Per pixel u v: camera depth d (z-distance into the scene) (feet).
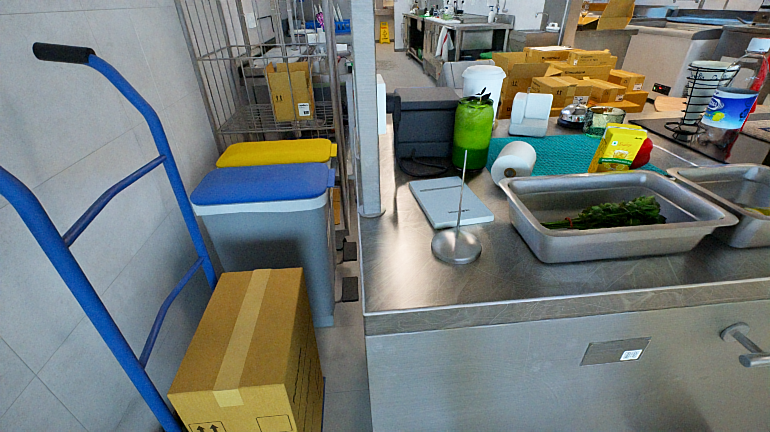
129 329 3.130
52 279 2.394
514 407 1.790
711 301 1.479
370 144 1.705
